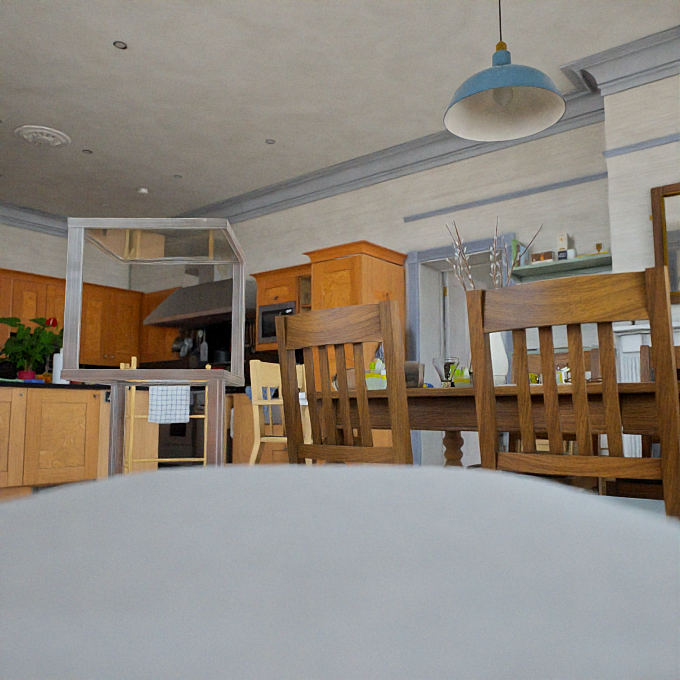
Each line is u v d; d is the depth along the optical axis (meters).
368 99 5.039
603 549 0.207
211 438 1.521
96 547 0.203
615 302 1.231
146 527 0.238
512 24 4.055
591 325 4.875
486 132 2.515
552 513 0.282
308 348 1.735
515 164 5.391
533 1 3.825
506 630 0.135
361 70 4.608
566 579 0.168
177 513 0.271
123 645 0.130
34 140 5.737
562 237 4.934
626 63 4.425
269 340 6.824
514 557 0.191
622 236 4.402
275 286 6.601
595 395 1.577
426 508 0.286
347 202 6.546
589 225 4.950
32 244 7.925
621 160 4.449
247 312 6.805
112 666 0.123
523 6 3.873
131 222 1.572
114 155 6.135
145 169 6.493
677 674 0.119
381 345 5.572
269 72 4.634
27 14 3.942
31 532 0.231
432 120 5.404
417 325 5.852
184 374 1.534
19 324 5.538
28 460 4.687
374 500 0.310
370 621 0.139
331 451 1.691
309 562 0.184
